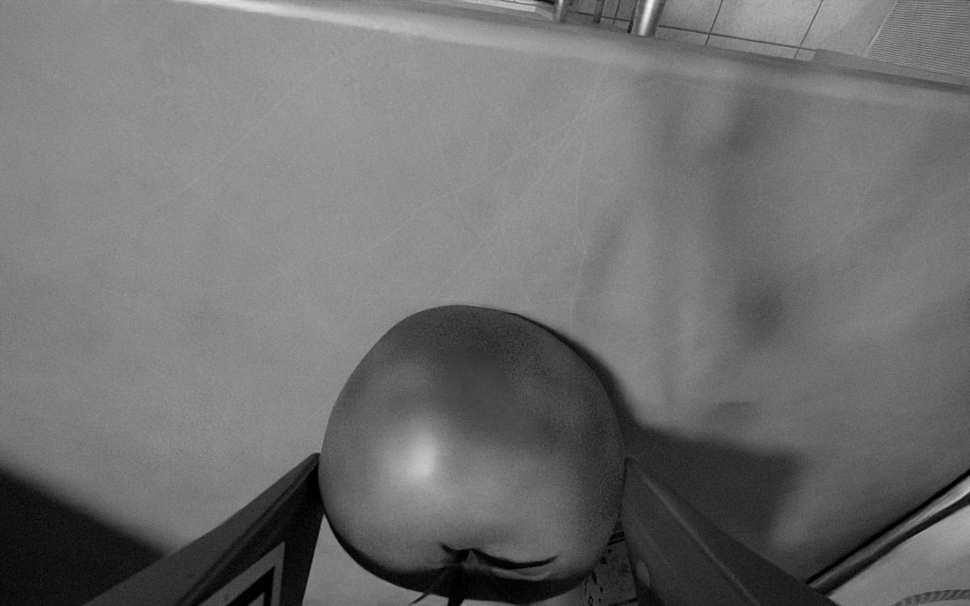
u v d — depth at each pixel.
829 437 0.153
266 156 0.083
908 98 0.085
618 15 0.855
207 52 0.073
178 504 0.154
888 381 0.136
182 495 0.151
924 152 0.091
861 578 0.204
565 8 0.296
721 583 0.059
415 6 0.079
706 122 0.084
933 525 0.178
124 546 0.169
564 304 0.110
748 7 0.860
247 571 0.064
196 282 0.099
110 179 0.084
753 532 0.195
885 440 0.156
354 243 0.096
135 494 0.149
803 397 0.138
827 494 0.178
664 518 0.075
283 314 0.106
